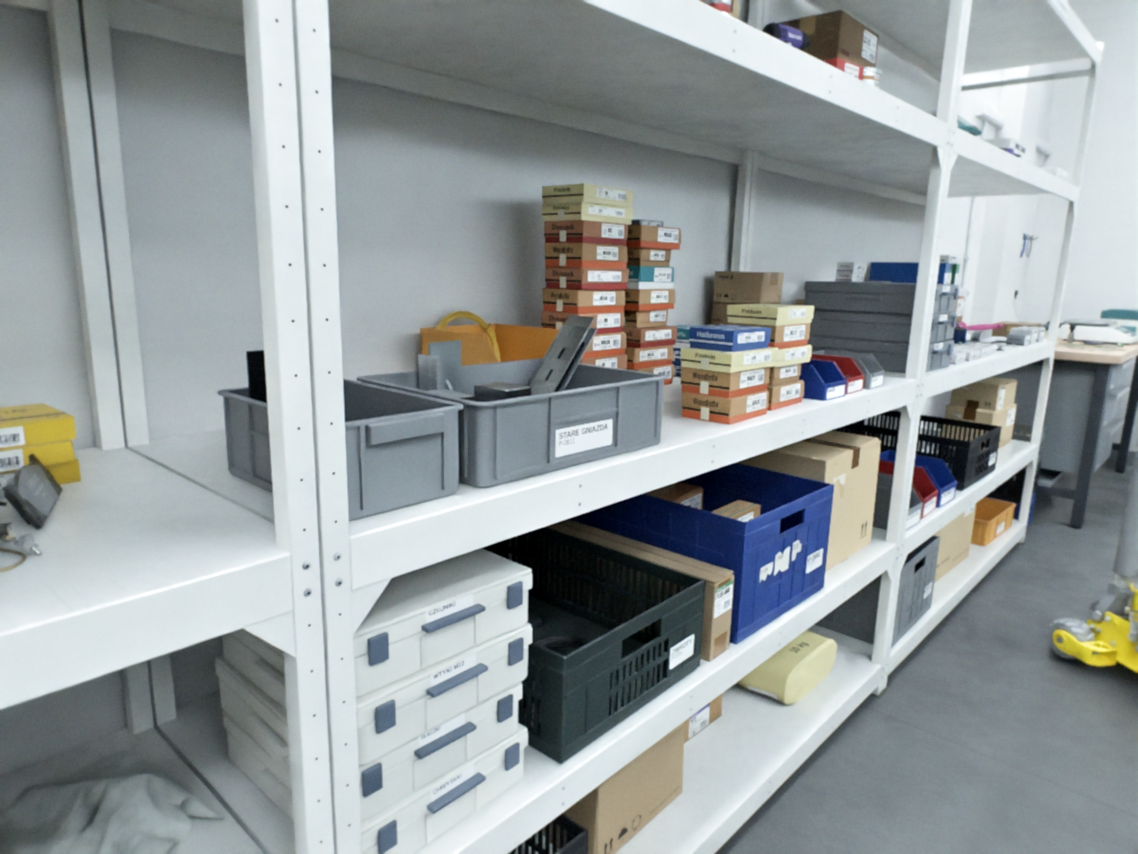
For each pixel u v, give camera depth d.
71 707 1.151
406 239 1.459
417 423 0.833
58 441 0.900
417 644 0.904
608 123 1.779
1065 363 3.617
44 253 1.034
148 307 1.141
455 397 0.942
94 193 1.023
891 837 1.639
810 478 1.802
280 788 0.993
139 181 1.105
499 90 1.525
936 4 2.497
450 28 1.137
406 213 1.449
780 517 1.543
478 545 0.899
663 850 1.456
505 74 1.404
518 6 1.033
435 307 1.536
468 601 0.952
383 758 0.896
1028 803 1.755
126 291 1.071
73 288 1.065
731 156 2.188
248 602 0.694
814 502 1.652
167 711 1.211
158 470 0.985
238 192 1.211
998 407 3.165
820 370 1.727
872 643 2.281
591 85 1.474
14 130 0.988
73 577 0.653
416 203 1.462
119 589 0.632
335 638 0.771
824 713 1.920
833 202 2.803
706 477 1.955
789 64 1.251
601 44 1.201
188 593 0.651
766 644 1.553
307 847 0.788
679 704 1.323
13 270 1.011
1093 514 3.910
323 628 0.767
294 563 0.722
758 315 1.479
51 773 1.086
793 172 2.473
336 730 0.790
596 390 1.056
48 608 0.595
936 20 2.654
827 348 2.256
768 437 1.411
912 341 1.980
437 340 1.442
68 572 0.663
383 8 1.054
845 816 1.700
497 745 1.042
